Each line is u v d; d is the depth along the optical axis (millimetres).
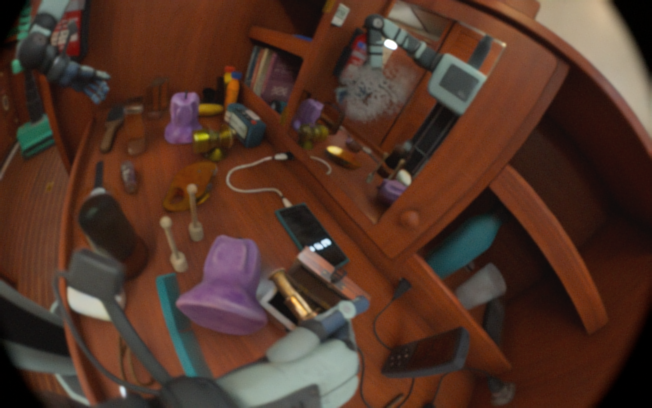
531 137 280
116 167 271
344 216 405
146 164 313
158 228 247
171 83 474
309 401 68
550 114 217
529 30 96
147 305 169
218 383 63
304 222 370
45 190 551
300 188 451
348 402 171
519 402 94
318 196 447
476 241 260
